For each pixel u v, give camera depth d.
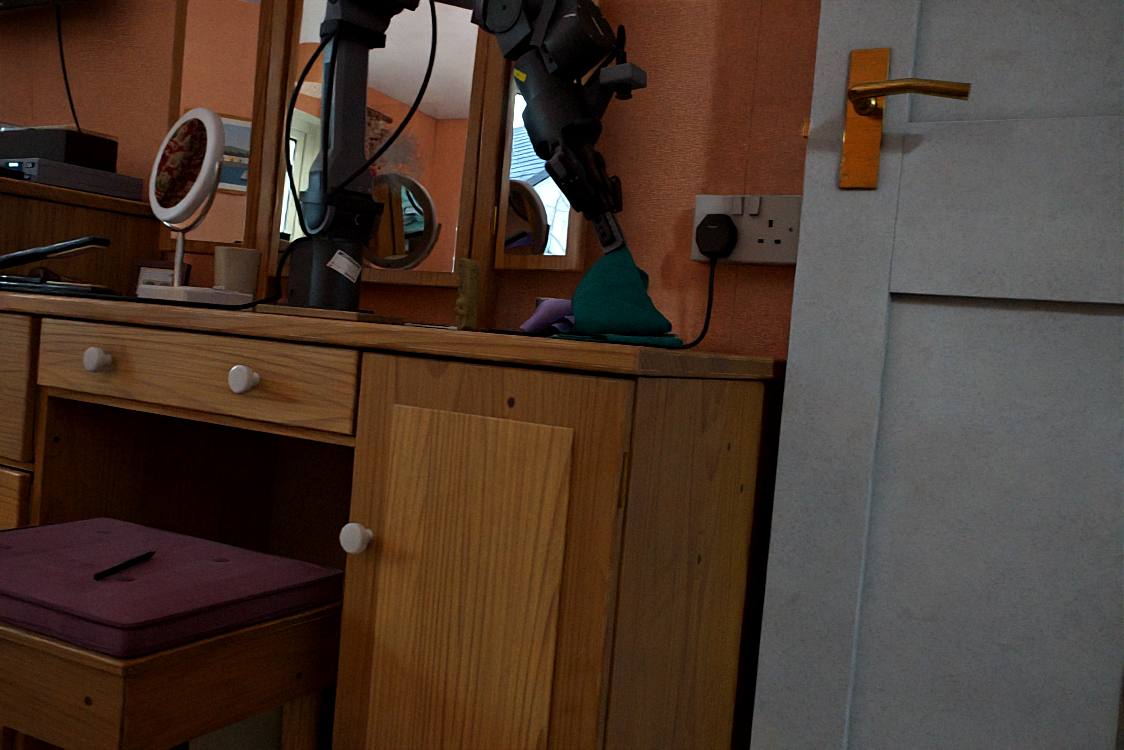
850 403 1.142
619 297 1.012
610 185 1.073
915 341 1.121
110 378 1.310
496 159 1.500
